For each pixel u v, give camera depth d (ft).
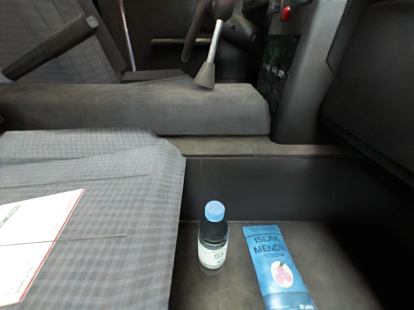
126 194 0.885
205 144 1.429
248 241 1.518
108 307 0.520
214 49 1.435
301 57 1.116
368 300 1.273
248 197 1.581
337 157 1.333
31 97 1.417
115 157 1.190
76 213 0.822
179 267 1.433
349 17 0.964
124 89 1.616
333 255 1.512
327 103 1.155
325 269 1.424
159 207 0.873
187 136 1.539
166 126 1.459
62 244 0.699
